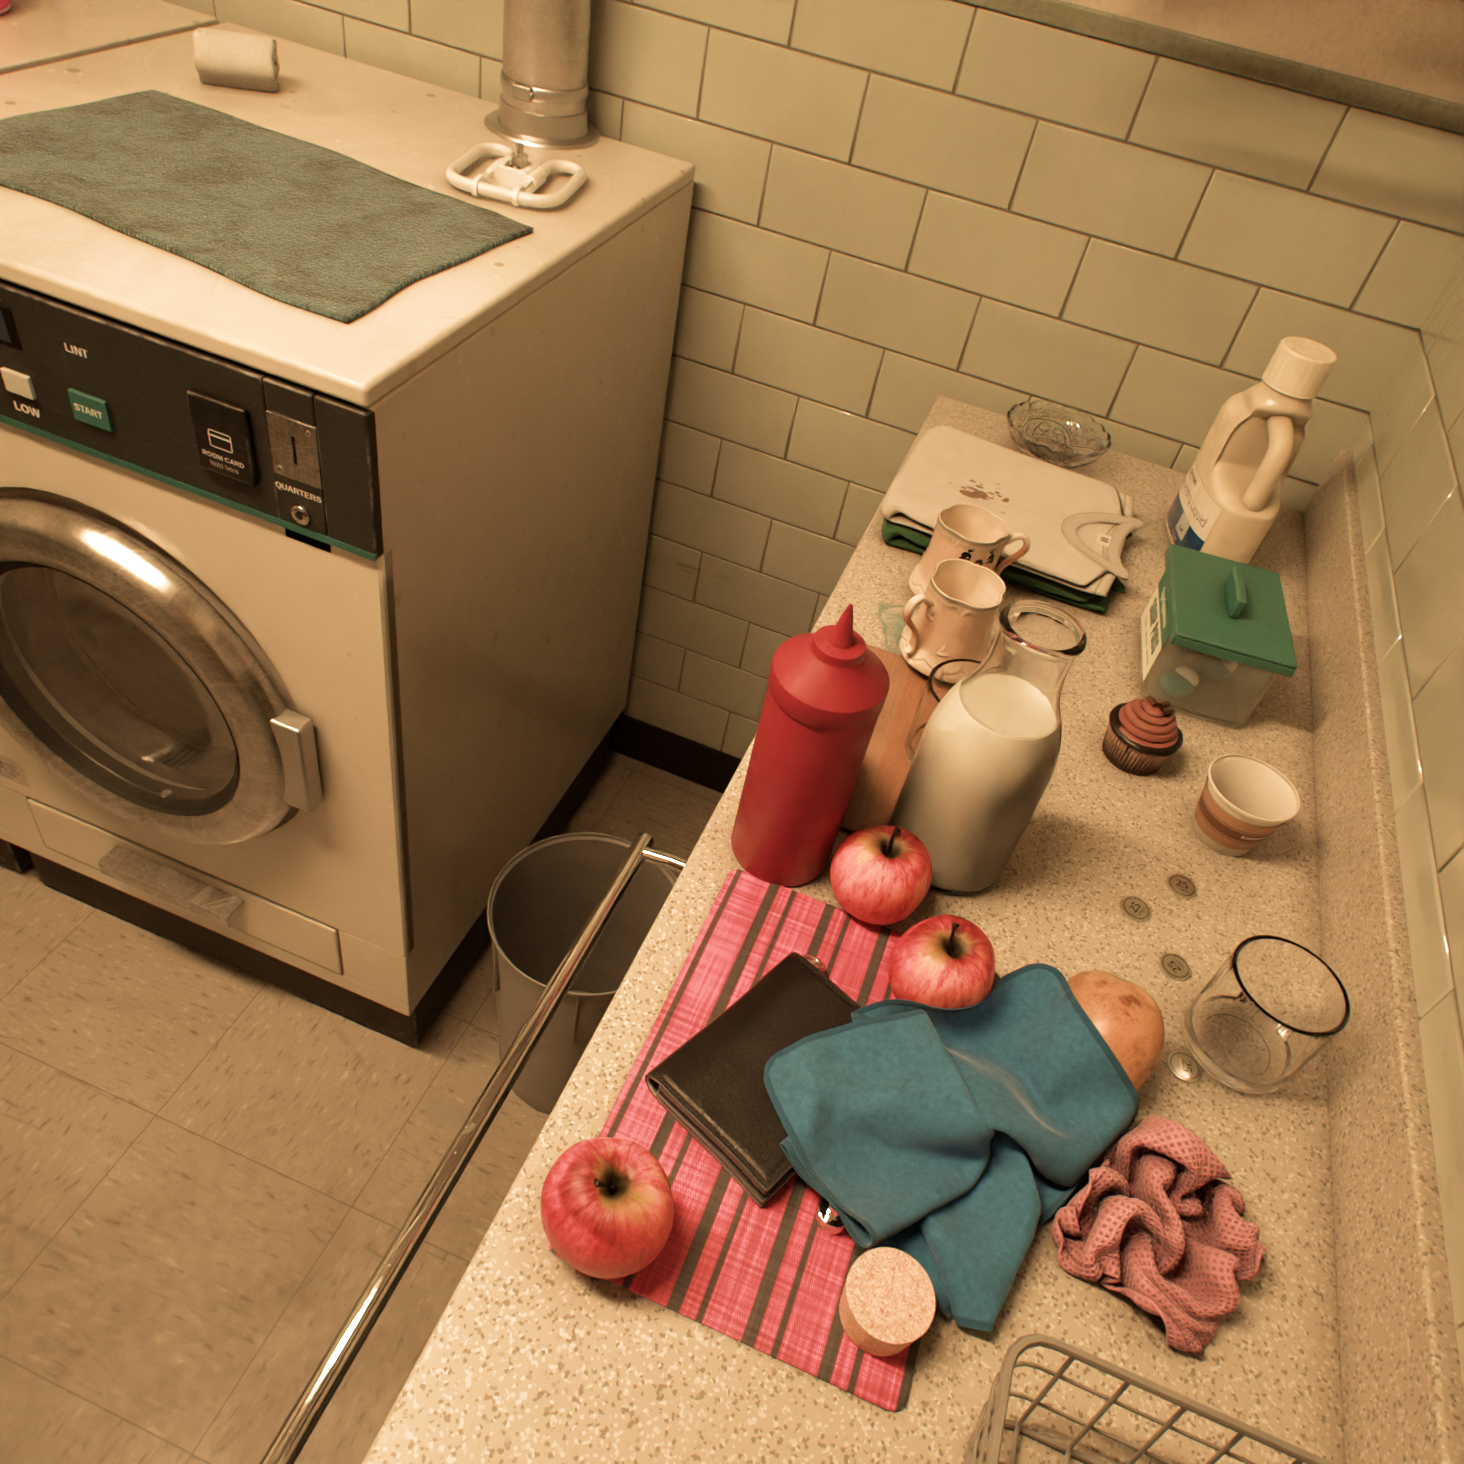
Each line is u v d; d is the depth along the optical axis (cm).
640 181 133.7
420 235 111.6
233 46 130.2
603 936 168.9
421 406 99.1
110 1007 164.1
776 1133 67.8
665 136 143.6
